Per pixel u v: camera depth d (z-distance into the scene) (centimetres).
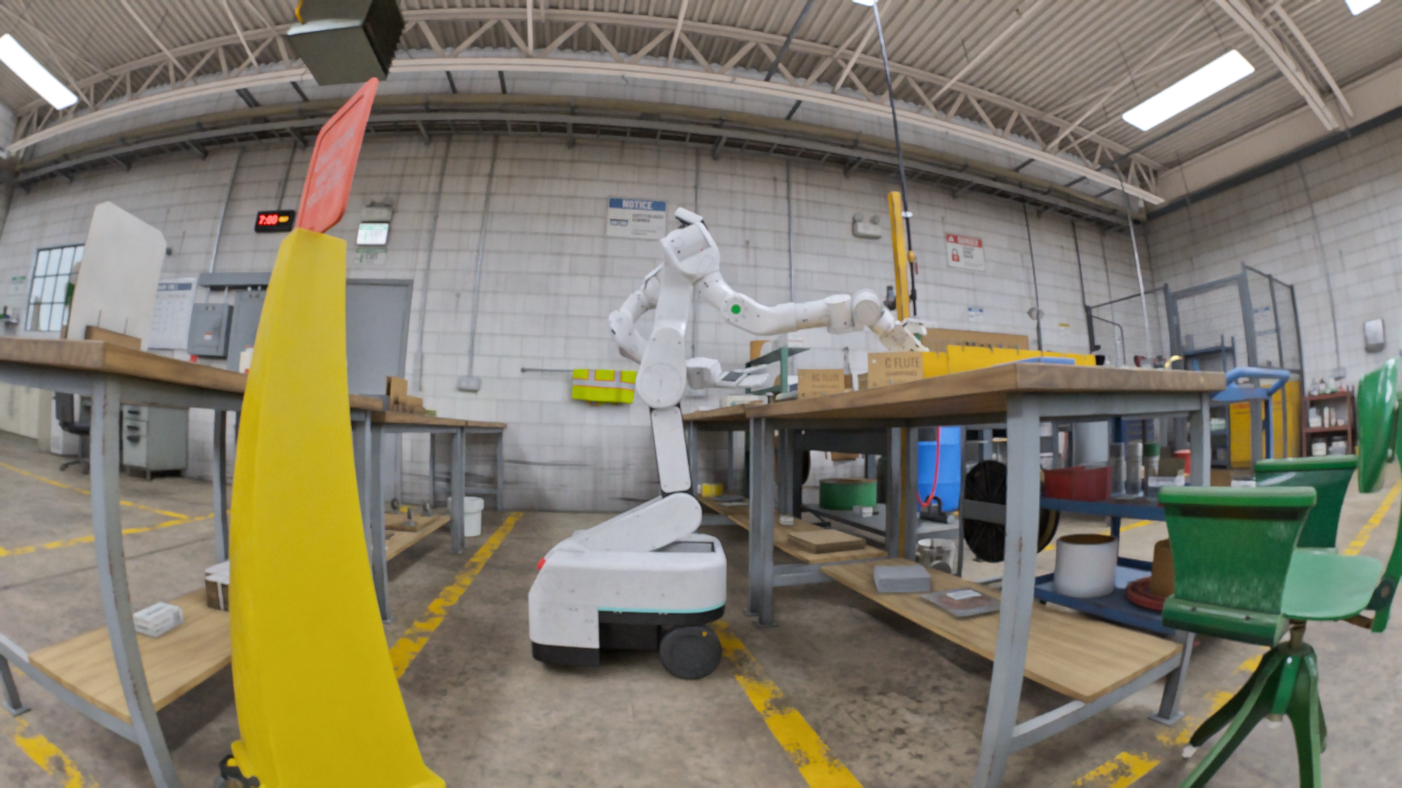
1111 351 656.8
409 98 459.8
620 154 535.4
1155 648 86.5
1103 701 76.4
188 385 69.4
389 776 59.0
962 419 185.1
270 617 52.8
